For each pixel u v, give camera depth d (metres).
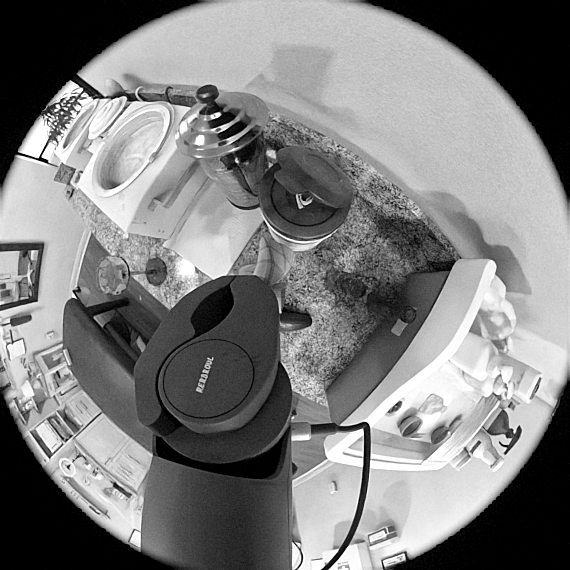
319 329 0.398
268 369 0.069
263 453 0.056
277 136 0.305
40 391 0.716
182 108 0.188
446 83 0.060
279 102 0.277
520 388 0.089
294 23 0.063
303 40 0.097
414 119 0.155
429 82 0.077
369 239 0.375
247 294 0.114
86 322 0.689
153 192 0.221
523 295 0.193
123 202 0.207
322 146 0.268
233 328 0.088
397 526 0.348
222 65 0.187
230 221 0.371
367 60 0.098
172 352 0.075
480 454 0.178
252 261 0.382
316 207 0.221
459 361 0.195
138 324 1.353
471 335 0.193
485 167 0.121
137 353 1.040
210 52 0.144
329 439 0.244
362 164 0.262
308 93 0.220
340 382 0.379
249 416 0.059
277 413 0.065
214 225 0.373
